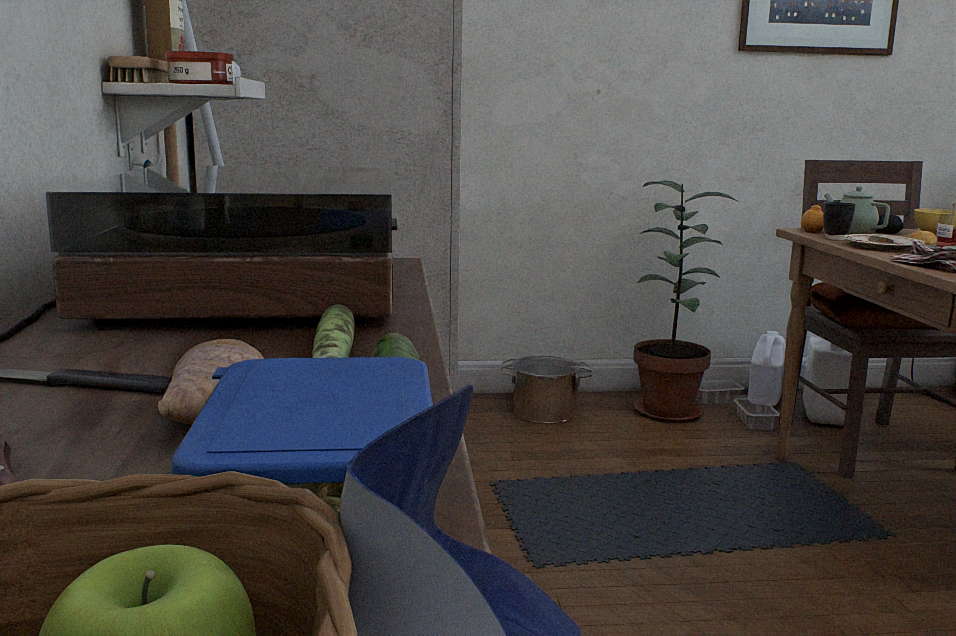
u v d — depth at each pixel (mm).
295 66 1831
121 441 589
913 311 2045
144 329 885
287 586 349
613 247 3315
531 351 3380
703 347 3200
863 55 3239
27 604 357
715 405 3293
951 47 3266
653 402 3137
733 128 3254
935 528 2333
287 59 1826
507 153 3190
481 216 3235
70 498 351
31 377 707
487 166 3194
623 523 2322
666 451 2833
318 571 294
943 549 2220
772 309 3442
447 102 1880
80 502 353
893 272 2047
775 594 1997
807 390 3130
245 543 361
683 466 2715
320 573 292
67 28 1163
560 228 3277
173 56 1311
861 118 3295
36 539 354
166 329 887
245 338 858
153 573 293
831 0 3166
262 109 1845
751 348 3472
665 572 2083
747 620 1891
